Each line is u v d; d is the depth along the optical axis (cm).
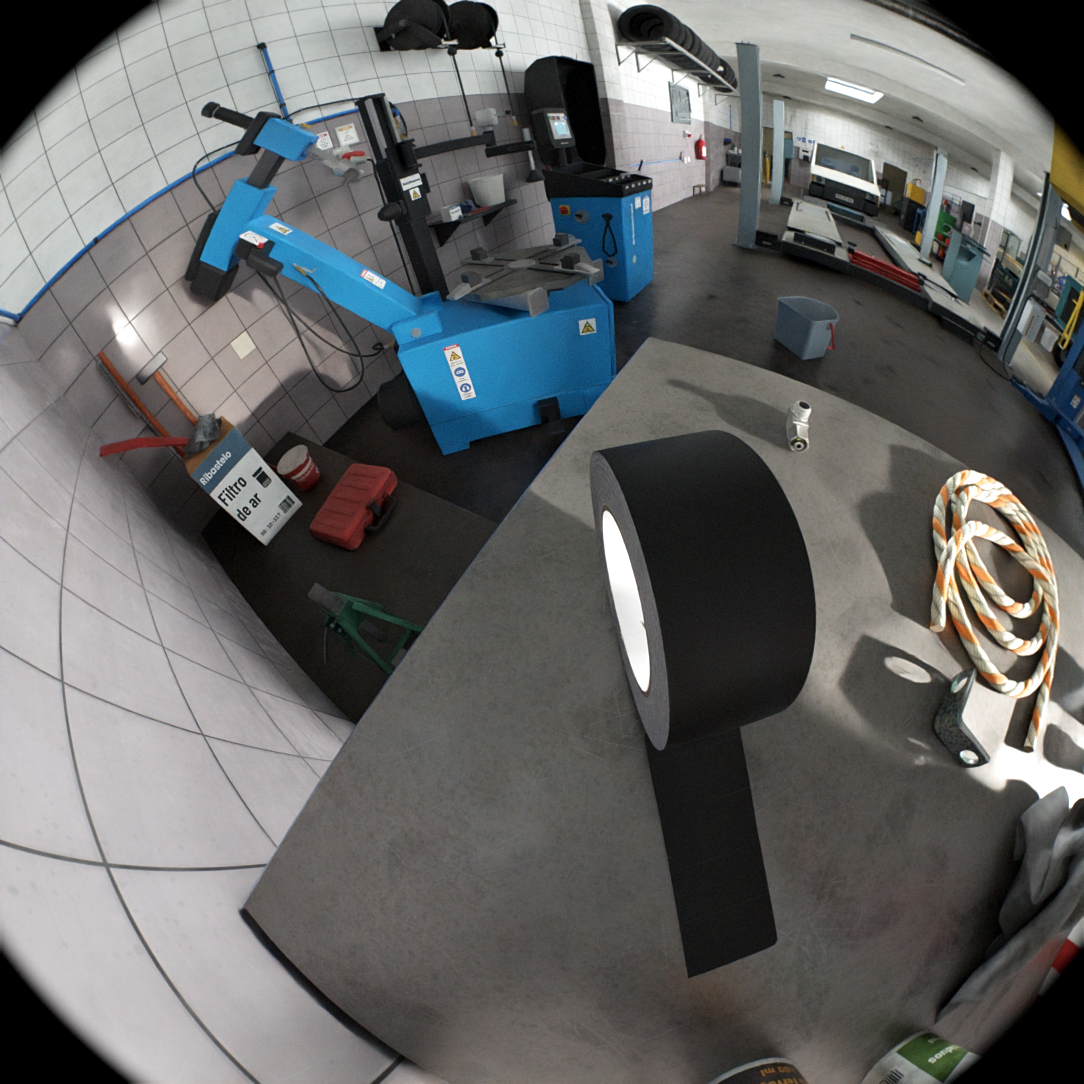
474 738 19.8
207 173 62.4
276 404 152.9
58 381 54.1
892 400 144.8
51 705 12.0
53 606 19.3
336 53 55.3
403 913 14.5
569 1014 10.3
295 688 77.4
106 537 44.6
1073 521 77.7
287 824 30.1
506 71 124.0
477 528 112.4
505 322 117.7
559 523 26.3
